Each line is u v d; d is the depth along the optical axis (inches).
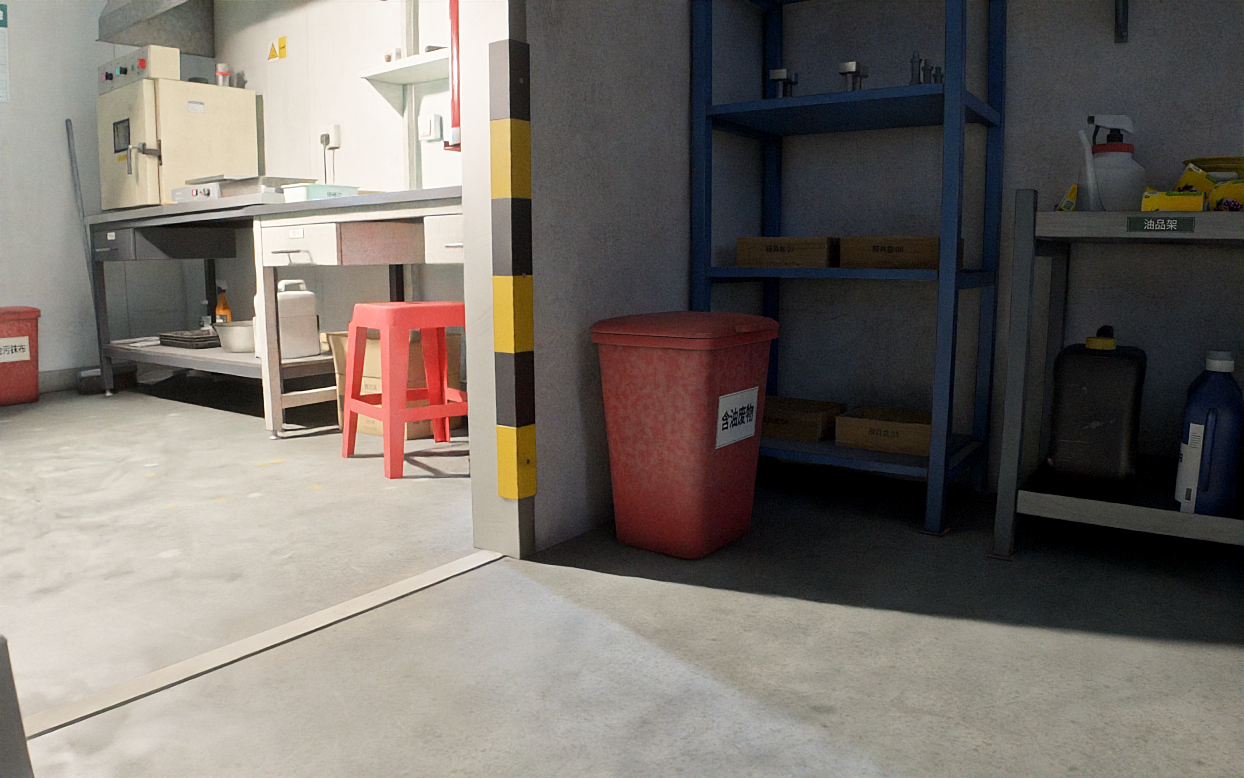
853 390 89.80
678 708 43.08
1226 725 38.88
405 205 87.46
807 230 90.34
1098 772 35.96
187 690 44.03
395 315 88.79
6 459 96.79
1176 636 49.13
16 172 141.63
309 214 97.47
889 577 60.66
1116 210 59.47
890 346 86.78
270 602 56.32
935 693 43.89
